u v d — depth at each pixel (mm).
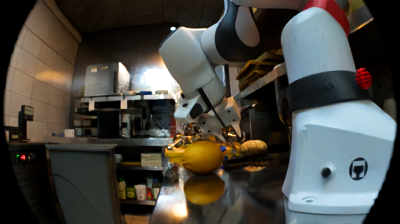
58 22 1696
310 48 170
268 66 878
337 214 101
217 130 430
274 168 357
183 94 438
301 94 181
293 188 165
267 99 1071
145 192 1756
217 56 365
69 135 1751
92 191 897
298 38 182
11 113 956
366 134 106
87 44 2520
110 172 1012
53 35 1655
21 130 851
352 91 133
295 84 191
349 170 118
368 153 102
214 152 360
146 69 2595
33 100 1385
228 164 457
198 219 155
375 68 376
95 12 2049
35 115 1428
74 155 885
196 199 216
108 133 3394
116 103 2015
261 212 156
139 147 2382
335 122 140
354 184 109
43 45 1464
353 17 225
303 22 173
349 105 133
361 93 129
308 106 173
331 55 153
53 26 1595
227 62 381
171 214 168
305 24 171
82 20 2133
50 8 1359
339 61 149
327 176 129
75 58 2450
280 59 866
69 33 2098
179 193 243
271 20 740
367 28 207
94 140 1697
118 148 2338
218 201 204
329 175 133
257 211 160
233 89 2190
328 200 121
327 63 156
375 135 97
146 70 2593
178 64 356
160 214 166
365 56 338
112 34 2598
